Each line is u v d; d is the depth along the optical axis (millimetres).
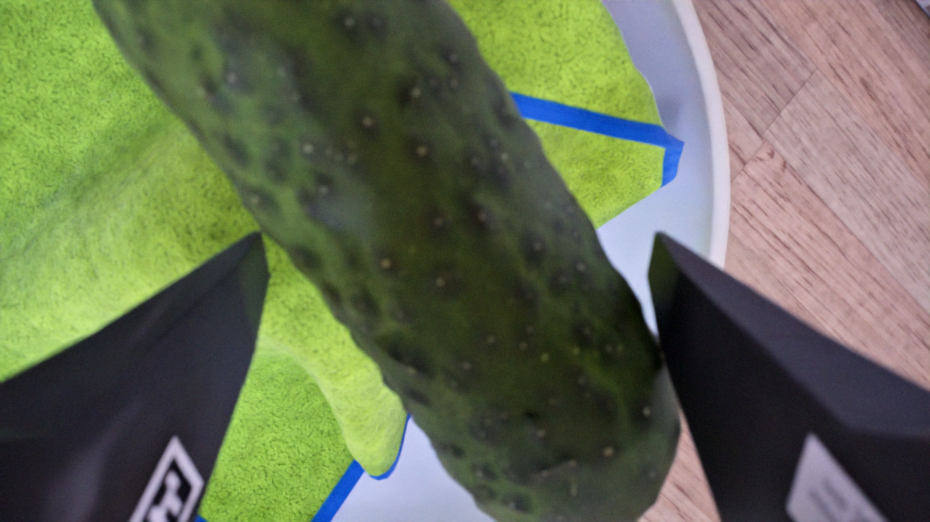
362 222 96
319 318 167
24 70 224
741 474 97
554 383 105
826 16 316
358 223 96
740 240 311
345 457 253
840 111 320
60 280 189
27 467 68
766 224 314
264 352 226
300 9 88
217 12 87
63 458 73
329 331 169
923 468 64
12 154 225
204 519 235
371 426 208
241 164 96
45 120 228
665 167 236
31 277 197
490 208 100
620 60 181
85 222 189
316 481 249
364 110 91
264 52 88
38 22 223
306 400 250
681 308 111
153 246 167
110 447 81
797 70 314
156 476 91
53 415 75
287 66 88
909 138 329
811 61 315
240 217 163
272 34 88
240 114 92
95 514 80
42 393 79
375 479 243
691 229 249
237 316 112
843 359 86
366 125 91
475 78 104
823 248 321
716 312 100
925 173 332
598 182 234
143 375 87
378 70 92
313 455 251
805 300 320
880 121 325
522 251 102
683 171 251
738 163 309
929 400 78
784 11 311
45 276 193
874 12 322
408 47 96
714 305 101
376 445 219
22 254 206
